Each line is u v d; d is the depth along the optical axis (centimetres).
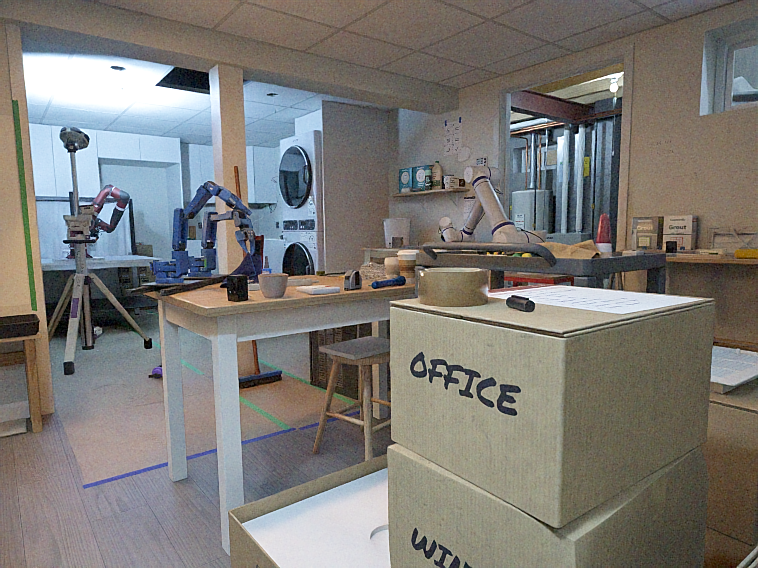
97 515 169.2
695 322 69.8
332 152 464.0
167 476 195.9
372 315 173.7
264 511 141.2
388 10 271.8
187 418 257.3
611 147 532.6
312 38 309.5
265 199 695.6
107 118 513.0
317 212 465.5
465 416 64.0
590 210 572.4
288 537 129.9
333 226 471.3
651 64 302.7
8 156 248.6
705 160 284.2
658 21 290.9
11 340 231.9
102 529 161.1
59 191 545.1
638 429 62.6
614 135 533.5
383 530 134.9
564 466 53.5
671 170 298.6
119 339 455.5
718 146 278.7
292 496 146.5
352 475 159.7
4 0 235.8
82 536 157.5
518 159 716.7
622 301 71.5
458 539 65.7
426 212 467.7
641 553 63.2
